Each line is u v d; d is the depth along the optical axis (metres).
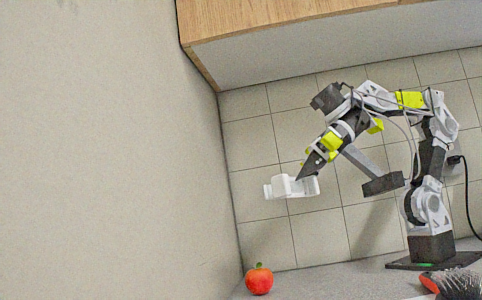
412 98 0.681
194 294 0.513
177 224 0.505
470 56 0.887
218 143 0.912
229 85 0.952
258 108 0.967
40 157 0.241
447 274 0.415
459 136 0.862
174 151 0.553
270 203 0.921
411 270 0.633
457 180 0.846
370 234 0.865
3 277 0.184
